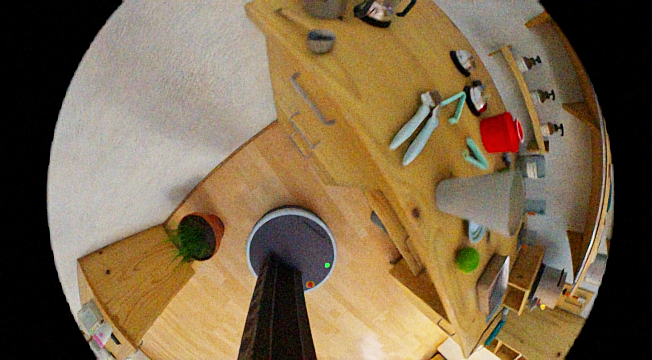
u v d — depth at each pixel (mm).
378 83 237
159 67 162
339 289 1231
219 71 330
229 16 182
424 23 255
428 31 258
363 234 1236
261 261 852
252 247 836
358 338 1332
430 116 264
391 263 1278
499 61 261
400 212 286
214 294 1008
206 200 968
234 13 183
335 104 229
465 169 295
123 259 372
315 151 701
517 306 399
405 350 1547
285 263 872
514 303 429
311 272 920
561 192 235
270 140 1042
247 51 332
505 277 357
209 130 556
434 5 266
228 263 1028
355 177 501
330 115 360
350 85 227
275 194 1076
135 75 118
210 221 785
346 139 379
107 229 272
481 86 277
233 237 1029
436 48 265
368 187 463
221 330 1025
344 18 213
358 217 1217
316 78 216
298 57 207
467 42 301
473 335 440
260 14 178
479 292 355
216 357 1009
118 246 372
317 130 502
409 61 248
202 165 762
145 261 525
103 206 214
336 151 490
